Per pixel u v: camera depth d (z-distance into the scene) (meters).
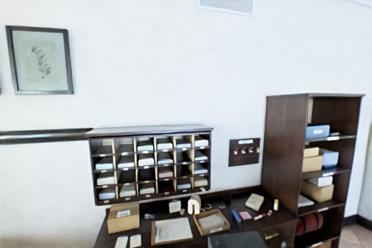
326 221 1.589
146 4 1.184
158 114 1.317
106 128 1.178
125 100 1.240
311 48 1.609
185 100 1.357
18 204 1.149
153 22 1.213
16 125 1.083
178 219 1.260
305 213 1.302
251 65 1.465
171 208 1.346
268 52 1.491
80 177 1.233
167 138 1.322
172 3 1.227
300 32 1.550
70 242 1.279
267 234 1.204
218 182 1.546
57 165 1.182
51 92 1.089
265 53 1.485
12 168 1.110
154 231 1.131
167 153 1.311
